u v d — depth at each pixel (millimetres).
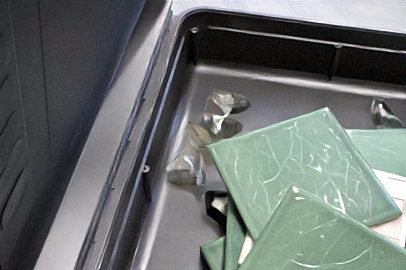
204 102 758
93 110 582
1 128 349
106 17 560
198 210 650
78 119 549
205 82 781
